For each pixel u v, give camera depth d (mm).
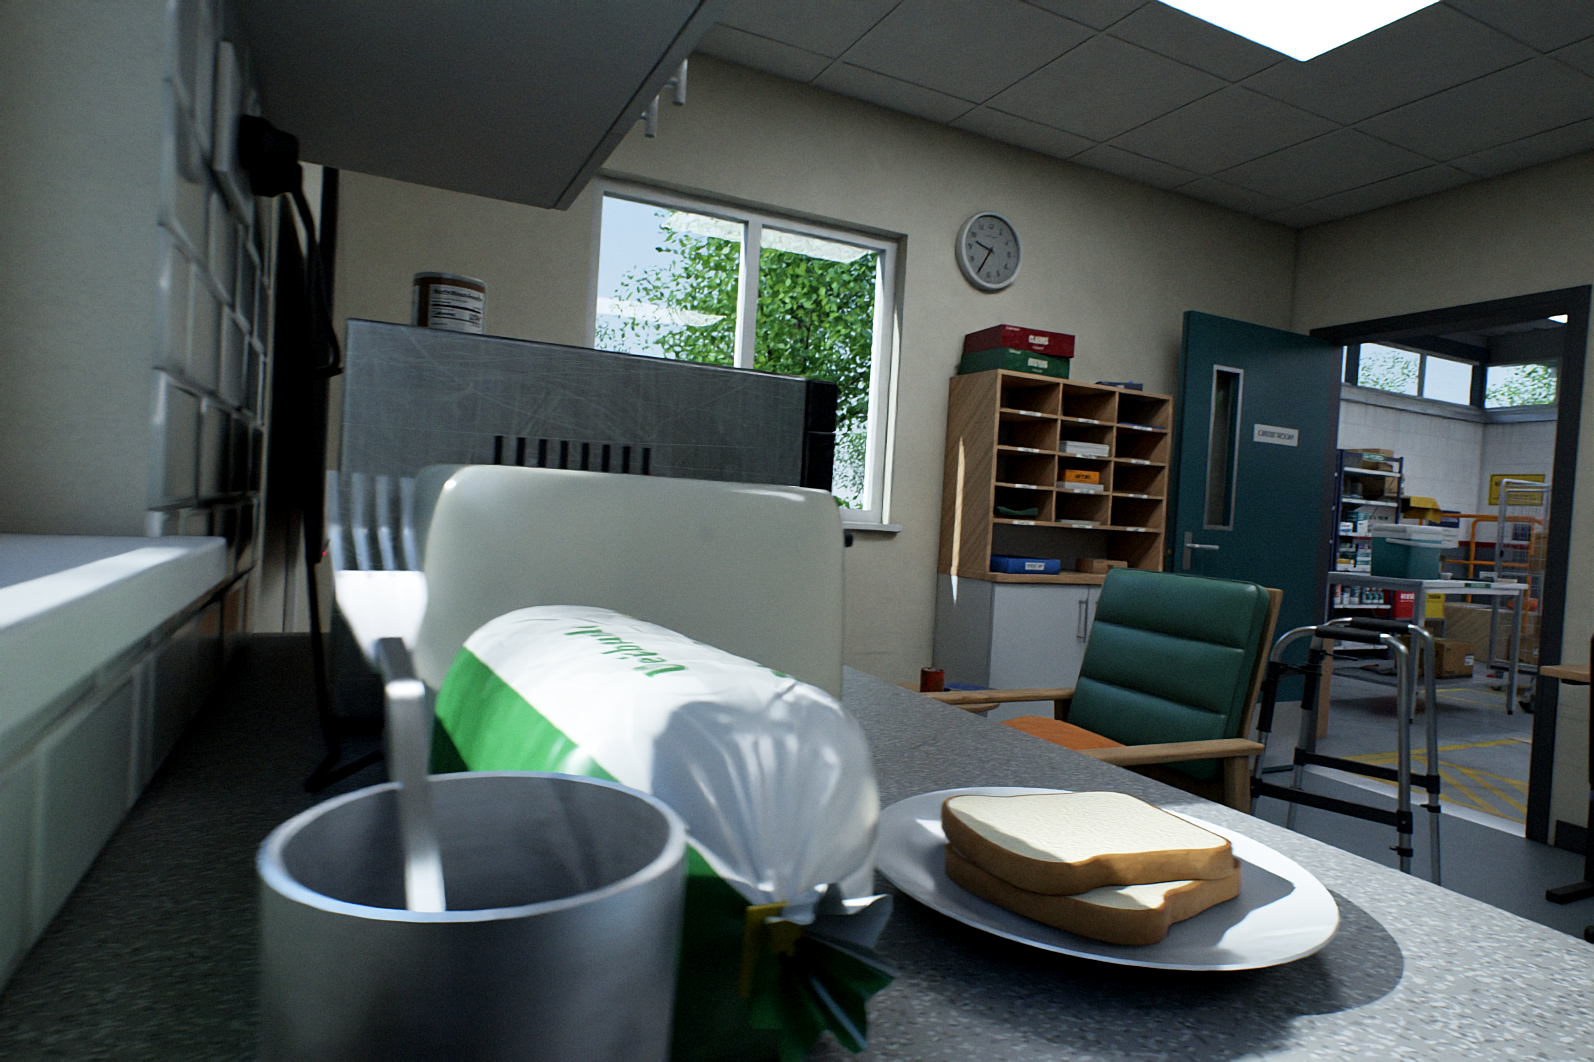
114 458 482
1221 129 3379
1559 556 3410
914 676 3545
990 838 408
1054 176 3734
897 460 3462
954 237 3529
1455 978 374
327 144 973
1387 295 4026
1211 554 3939
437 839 222
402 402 630
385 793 213
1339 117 3230
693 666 286
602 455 694
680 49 727
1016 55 2932
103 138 474
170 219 490
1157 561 3699
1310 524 4228
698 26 690
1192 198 4094
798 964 245
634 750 252
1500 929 426
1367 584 5832
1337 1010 342
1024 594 3309
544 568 463
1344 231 4215
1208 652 2262
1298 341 4128
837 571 561
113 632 283
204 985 314
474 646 394
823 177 3264
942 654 3516
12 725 203
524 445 668
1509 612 8675
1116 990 347
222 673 770
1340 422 8816
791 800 263
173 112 488
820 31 2856
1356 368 8934
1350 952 391
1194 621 2322
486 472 459
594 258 2984
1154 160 3691
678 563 498
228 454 746
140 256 483
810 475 775
